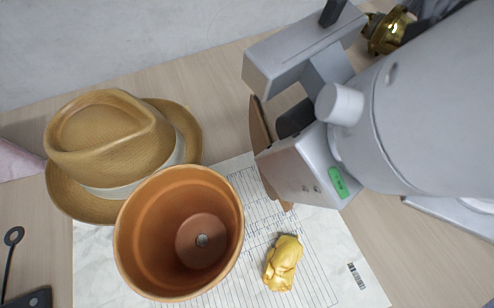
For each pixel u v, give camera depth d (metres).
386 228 0.353
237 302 0.310
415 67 0.080
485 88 0.060
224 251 0.330
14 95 0.479
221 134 0.445
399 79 0.086
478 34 0.063
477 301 0.304
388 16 0.453
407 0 0.745
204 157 0.421
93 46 0.467
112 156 0.312
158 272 0.257
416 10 0.705
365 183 0.120
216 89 0.503
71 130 0.329
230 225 0.312
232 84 0.509
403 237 0.346
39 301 0.299
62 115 0.349
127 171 0.332
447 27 0.075
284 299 0.310
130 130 0.336
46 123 0.468
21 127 0.465
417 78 0.079
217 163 0.414
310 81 0.142
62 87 0.508
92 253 0.344
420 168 0.086
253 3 0.535
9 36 0.395
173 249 0.329
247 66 0.130
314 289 0.315
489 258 0.329
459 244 0.339
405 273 0.323
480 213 0.348
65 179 0.399
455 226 0.348
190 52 0.572
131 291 0.319
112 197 0.372
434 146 0.077
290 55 0.126
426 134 0.077
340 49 0.139
